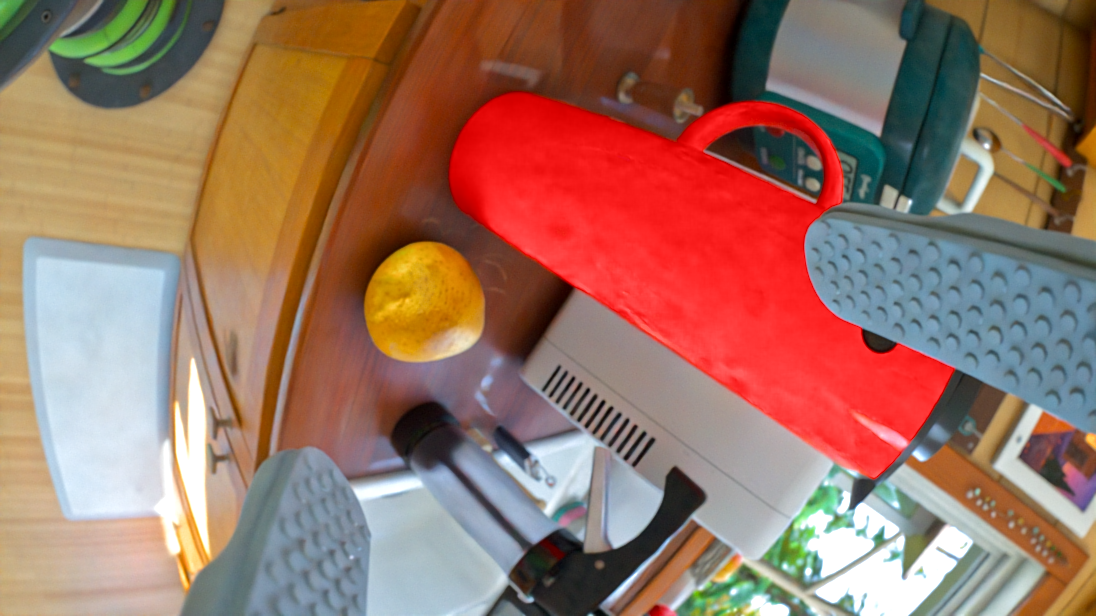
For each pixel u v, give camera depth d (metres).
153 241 0.776
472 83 0.260
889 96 0.317
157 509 1.011
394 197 0.265
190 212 0.827
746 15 0.384
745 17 0.386
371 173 0.245
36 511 0.602
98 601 0.833
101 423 0.780
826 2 0.335
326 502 0.062
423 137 0.257
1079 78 0.344
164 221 0.780
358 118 0.332
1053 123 0.397
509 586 0.812
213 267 0.581
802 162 0.441
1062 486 0.359
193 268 0.676
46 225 0.517
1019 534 0.394
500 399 0.466
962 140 0.305
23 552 0.544
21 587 0.517
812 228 0.082
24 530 0.556
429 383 0.376
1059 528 0.355
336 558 0.055
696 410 0.347
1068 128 0.374
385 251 0.281
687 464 0.339
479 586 0.793
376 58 0.313
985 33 0.456
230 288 0.502
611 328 0.397
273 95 0.487
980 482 0.457
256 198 0.462
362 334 0.300
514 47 0.265
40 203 0.485
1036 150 0.426
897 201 0.385
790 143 0.429
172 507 1.067
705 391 0.347
